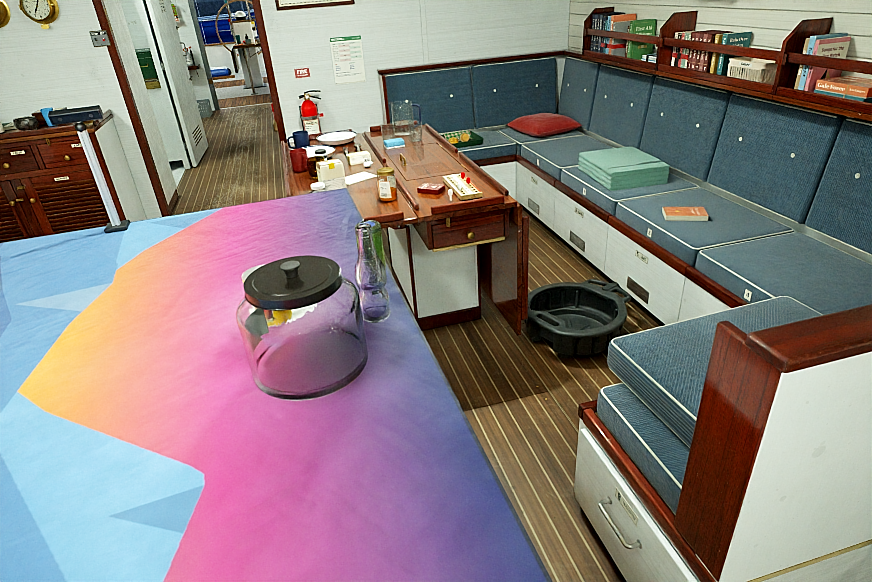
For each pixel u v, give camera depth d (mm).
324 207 1678
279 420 862
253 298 842
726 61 2555
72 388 970
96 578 645
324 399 899
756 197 2547
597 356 2428
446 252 2542
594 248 3011
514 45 4064
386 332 1058
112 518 719
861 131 2063
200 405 906
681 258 2348
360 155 2617
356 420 851
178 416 886
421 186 2228
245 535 684
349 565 639
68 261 1453
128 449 828
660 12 3113
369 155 2633
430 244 2067
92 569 656
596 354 2441
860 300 1846
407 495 721
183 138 5462
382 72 3842
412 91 3948
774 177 2446
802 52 2191
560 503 1774
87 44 3394
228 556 660
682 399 1341
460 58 4007
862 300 1845
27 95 3433
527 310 2316
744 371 932
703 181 2876
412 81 3924
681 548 1215
